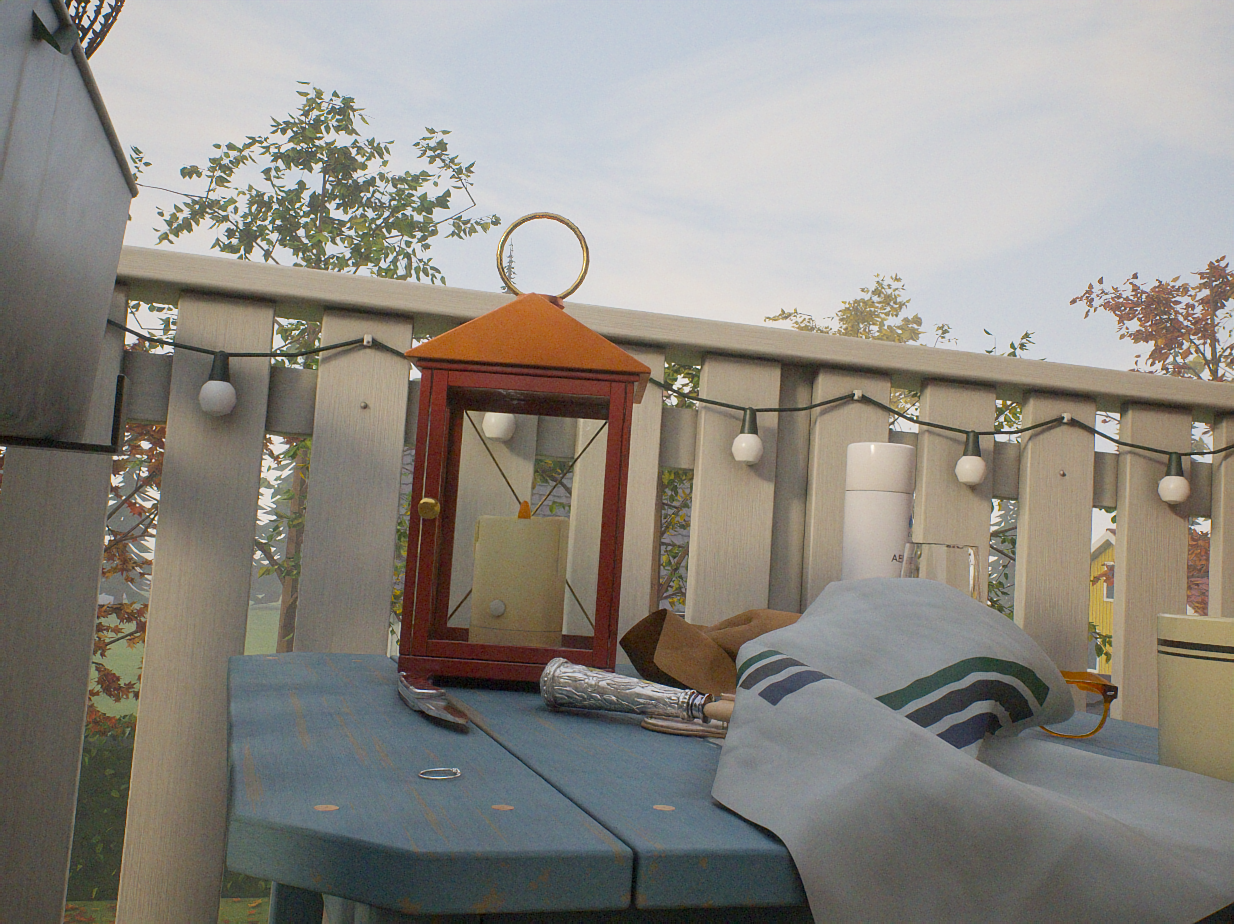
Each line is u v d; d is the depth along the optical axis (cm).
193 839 118.6
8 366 45.9
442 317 127.1
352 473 124.8
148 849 117.4
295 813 45.0
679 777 57.6
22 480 116.3
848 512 114.7
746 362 137.6
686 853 43.6
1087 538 148.6
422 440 88.6
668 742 68.4
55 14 44.0
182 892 118.0
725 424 136.4
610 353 88.2
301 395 125.9
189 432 120.6
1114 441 149.1
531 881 41.7
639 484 133.2
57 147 47.7
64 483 117.3
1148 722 149.3
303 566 122.9
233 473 121.6
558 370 88.7
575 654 87.4
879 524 112.4
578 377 88.7
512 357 88.1
